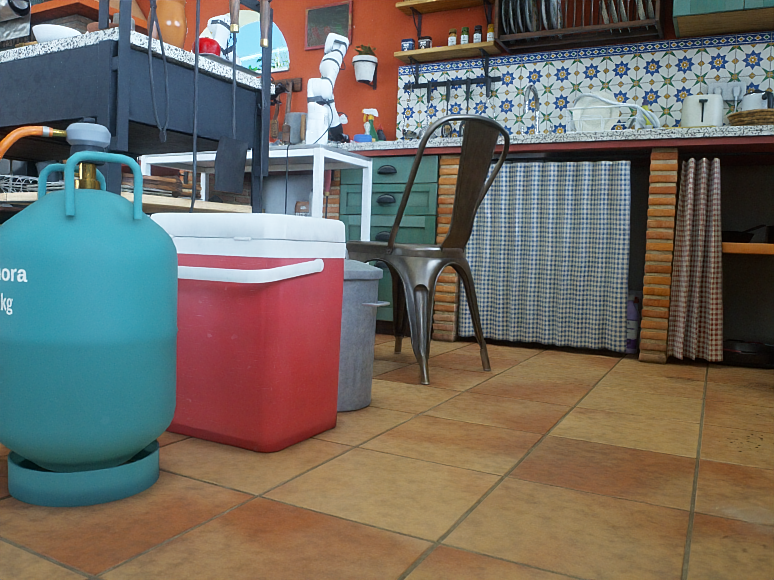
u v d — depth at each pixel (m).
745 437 1.520
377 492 1.109
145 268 1.012
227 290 1.311
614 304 2.648
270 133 4.119
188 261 1.356
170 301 1.080
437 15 3.561
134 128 1.665
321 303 1.408
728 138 2.376
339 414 1.619
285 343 1.301
